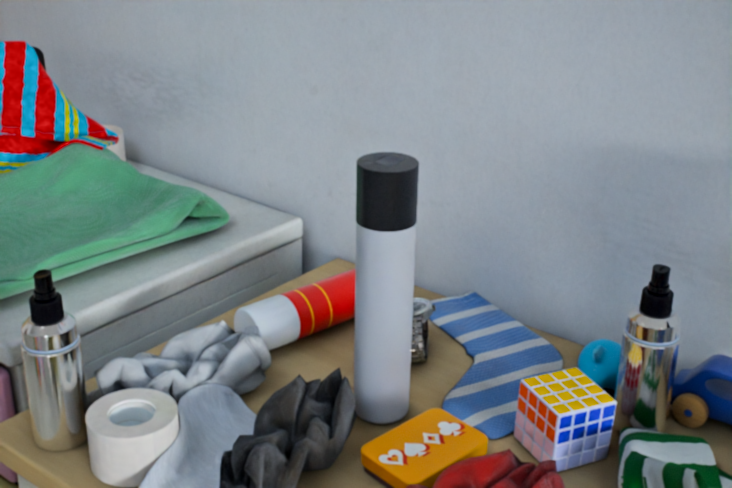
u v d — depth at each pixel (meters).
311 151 1.283
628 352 0.903
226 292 1.233
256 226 1.277
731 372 0.921
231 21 1.303
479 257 1.162
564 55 1.014
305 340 1.089
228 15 1.303
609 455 0.905
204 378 0.948
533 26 1.026
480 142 1.112
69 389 0.878
